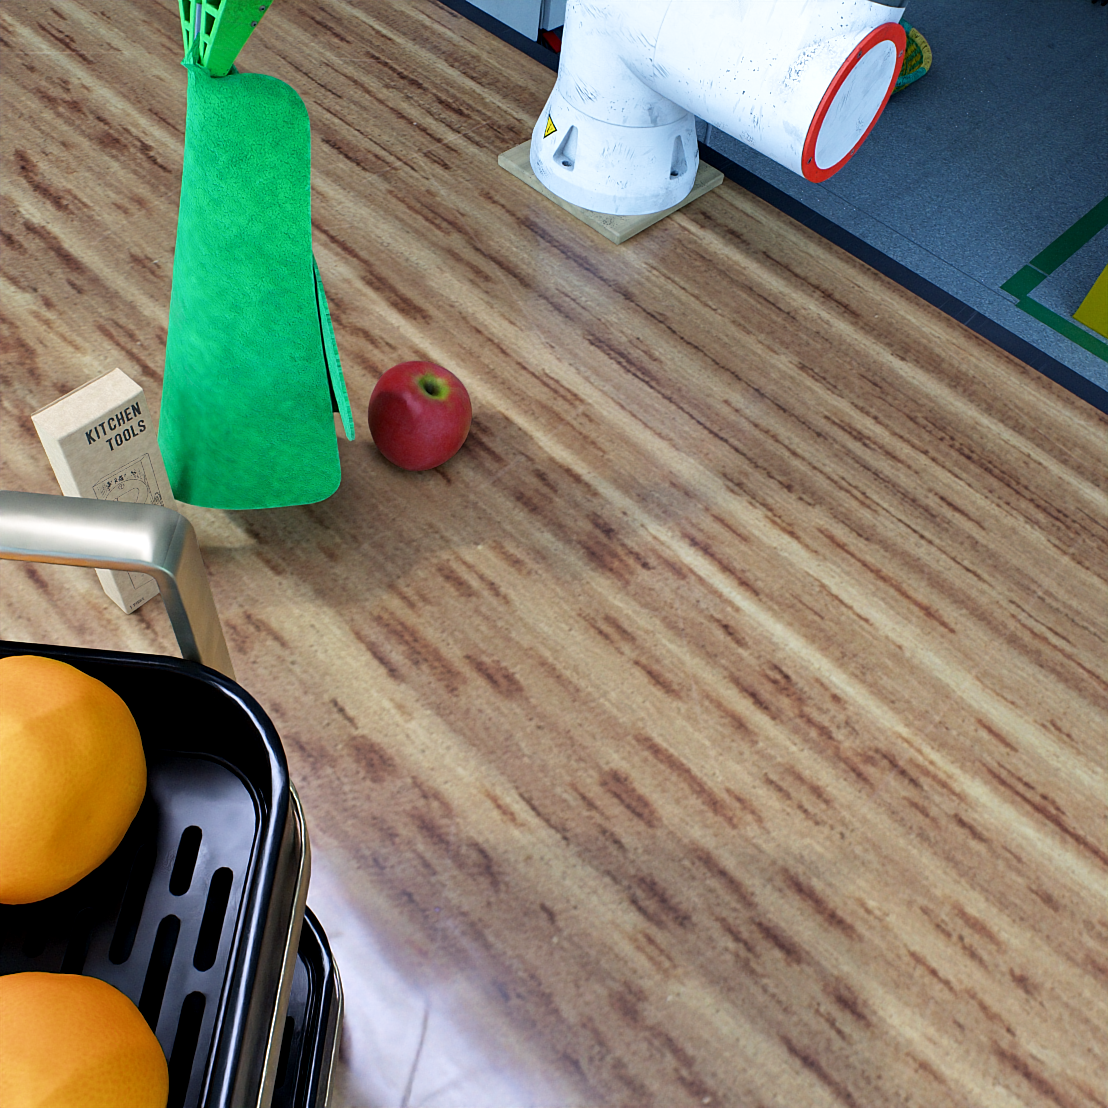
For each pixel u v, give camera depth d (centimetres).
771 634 65.8
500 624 64.1
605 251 86.9
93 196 84.1
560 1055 50.0
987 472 76.4
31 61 94.7
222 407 55.5
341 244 83.8
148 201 84.5
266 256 48.5
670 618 65.7
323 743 58.2
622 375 78.3
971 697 64.6
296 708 59.3
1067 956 55.5
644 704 61.9
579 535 68.9
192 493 59.9
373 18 105.4
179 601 26.5
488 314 80.7
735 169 96.7
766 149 75.3
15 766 23.5
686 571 68.0
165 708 29.9
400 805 56.6
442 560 66.5
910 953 54.7
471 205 88.6
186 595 26.8
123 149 88.2
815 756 61.0
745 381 79.3
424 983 51.3
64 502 25.9
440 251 84.6
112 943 26.9
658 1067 50.1
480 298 81.7
